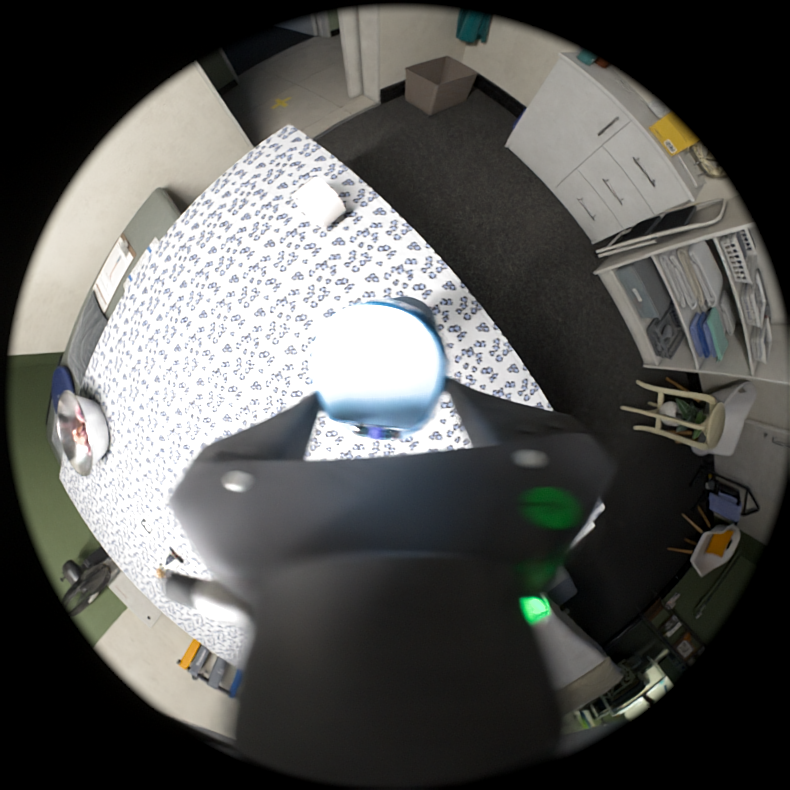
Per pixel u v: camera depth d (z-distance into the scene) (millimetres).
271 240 447
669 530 1780
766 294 460
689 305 834
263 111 1049
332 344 113
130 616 696
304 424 108
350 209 447
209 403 489
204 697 638
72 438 416
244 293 461
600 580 1774
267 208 434
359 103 1097
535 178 1241
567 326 1397
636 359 1454
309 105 1073
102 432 445
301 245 453
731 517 1161
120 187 491
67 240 410
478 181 1241
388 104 1109
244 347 477
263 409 497
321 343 114
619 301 1340
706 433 823
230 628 599
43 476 634
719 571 1386
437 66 868
